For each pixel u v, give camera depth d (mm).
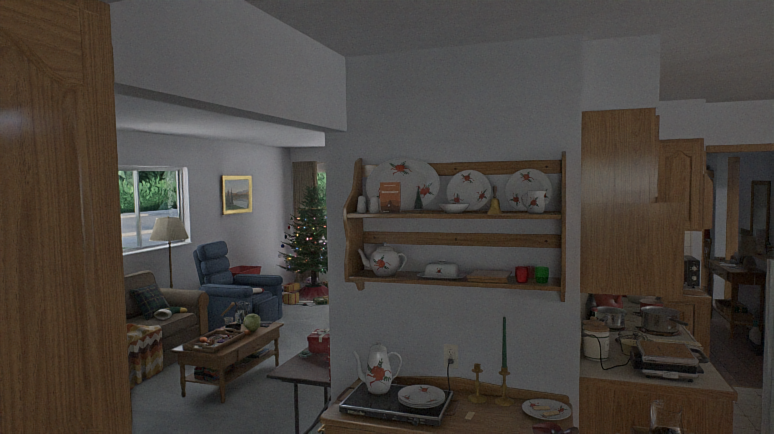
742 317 5827
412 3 1763
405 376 2516
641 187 2249
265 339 4870
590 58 2278
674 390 2263
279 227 8944
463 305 2414
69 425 748
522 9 1845
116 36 1215
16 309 670
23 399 680
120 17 1226
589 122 2297
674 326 3005
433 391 2261
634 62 2223
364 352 2593
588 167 2311
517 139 2283
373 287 2552
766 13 1941
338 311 2623
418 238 2446
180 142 6591
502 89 2289
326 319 6867
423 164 2399
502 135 2303
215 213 7272
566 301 2265
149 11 1313
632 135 2246
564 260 2063
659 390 2283
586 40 2281
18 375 673
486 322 2385
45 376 709
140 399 4419
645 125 2227
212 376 4360
